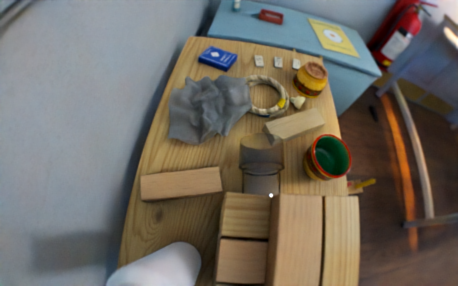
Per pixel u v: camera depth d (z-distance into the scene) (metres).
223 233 0.170
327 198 0.165
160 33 0.407
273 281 0.129
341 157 0.339
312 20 0.758
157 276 0.112
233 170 0.355
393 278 0.607
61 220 0.170
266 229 0.175
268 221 0.179
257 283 0.150
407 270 0.620
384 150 0.960
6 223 0.087
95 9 0.175
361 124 1.028
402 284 0.584
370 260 0.662
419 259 0.644
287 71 0.496
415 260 0.643
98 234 0.255
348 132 0.986
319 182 0.358
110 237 0.294
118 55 0.265
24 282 0.088
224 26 0.645
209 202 0.324
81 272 0.193
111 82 0.265
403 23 0.577
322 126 0.404
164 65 0.486
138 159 0.417
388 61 0.780
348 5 0.723
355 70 0.667
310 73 0.406
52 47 0.130
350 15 0.773
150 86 0.425
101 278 0.243
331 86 0.788
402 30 0.602
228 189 0.338
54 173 0.163
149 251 0.272
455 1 0.392
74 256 0.185
